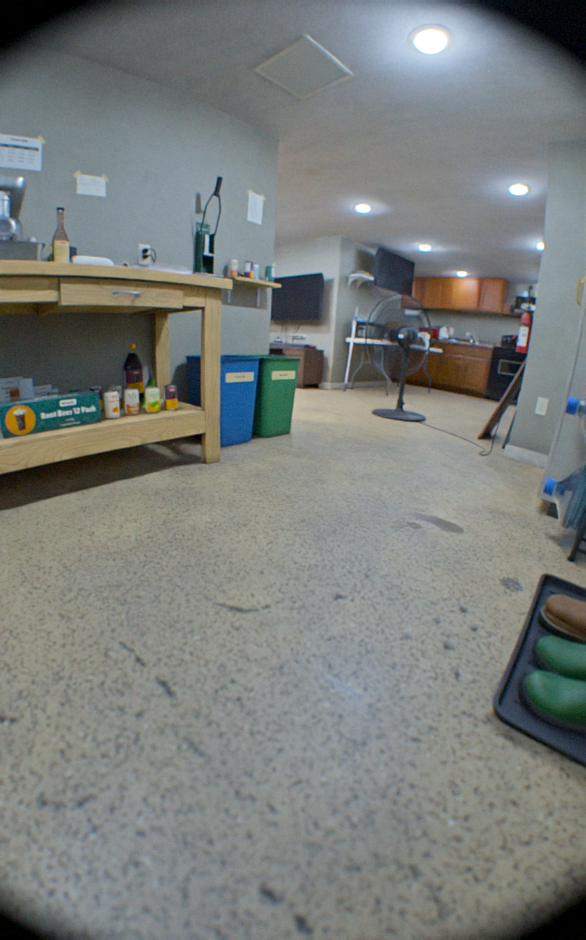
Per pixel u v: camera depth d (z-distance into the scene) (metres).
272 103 1.601
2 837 0.320
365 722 0.572
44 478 1.518
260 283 2.176
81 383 1.744
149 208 1.659
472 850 0.354
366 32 0.999
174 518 1.254
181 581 0.930
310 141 2.024
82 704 0.556
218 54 1.181
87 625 0.743
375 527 1.270
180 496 1.429
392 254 4.604
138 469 1.687
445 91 1.309
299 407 3.458
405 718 0.577
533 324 1.940
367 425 2.874
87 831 0.361
